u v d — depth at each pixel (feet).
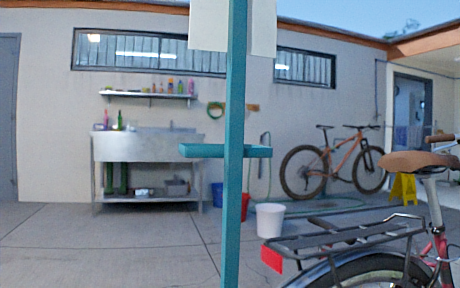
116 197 9.203
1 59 9.228
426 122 15.838
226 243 2.788
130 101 10.799
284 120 12.687
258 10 2.915
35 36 9.560
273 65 12.502
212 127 11.782
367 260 1.693
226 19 2.824
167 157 9.348
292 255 1.394
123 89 10.694
